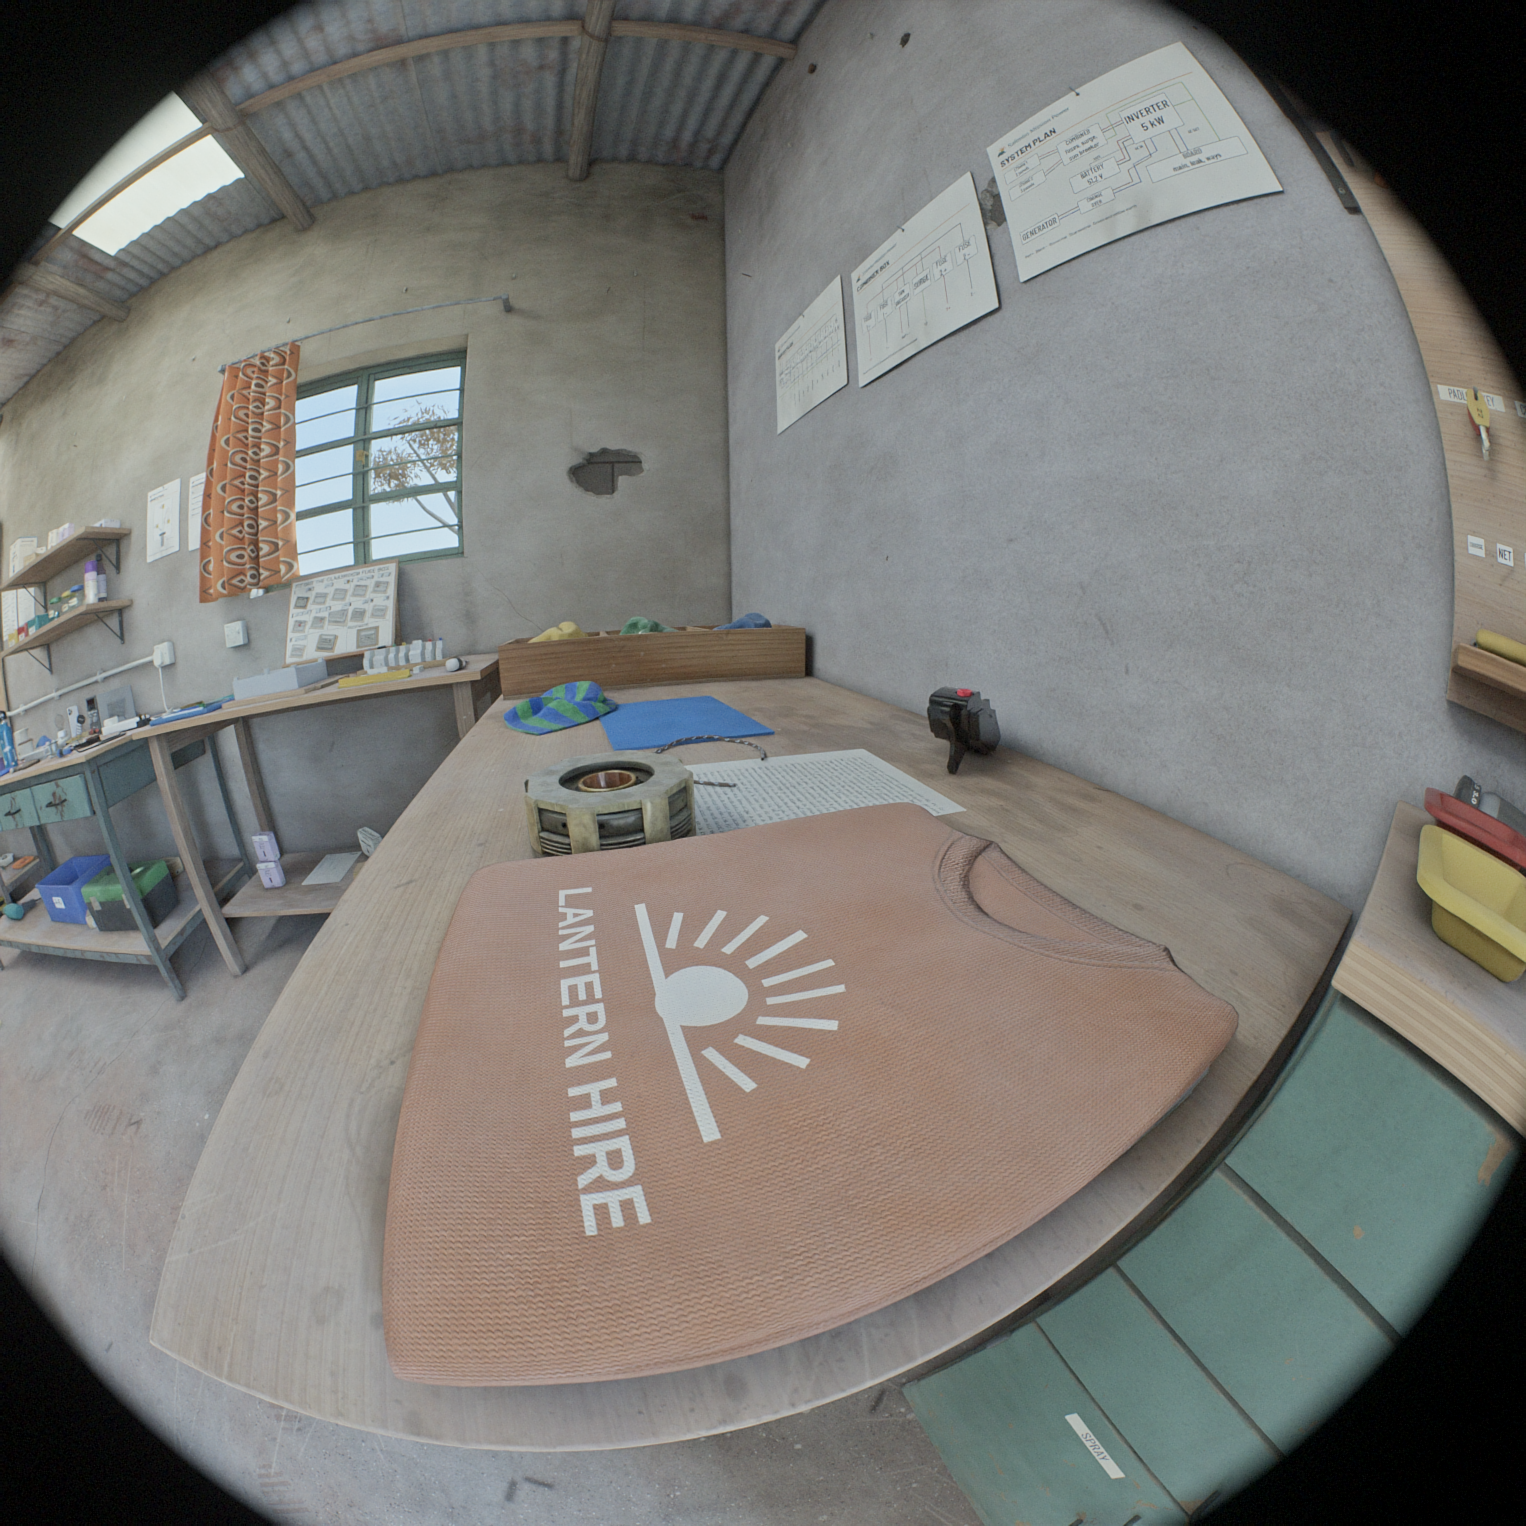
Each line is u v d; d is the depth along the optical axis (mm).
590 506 1584
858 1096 143
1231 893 268
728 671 1169
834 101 510
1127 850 351
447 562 1498
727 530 1744
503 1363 56
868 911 246
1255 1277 66
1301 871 261
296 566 1242
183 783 1337
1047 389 446
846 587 1027
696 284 1390
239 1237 74
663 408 1537
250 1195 93
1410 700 149
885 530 856
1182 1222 121
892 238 584
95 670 1023
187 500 1040
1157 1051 132
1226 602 316
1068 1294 187
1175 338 263
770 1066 159
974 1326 82
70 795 637
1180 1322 89
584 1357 62
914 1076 149
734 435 1568
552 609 1658
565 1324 70
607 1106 144
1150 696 421
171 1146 492
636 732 722
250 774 1386
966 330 536
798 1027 177
